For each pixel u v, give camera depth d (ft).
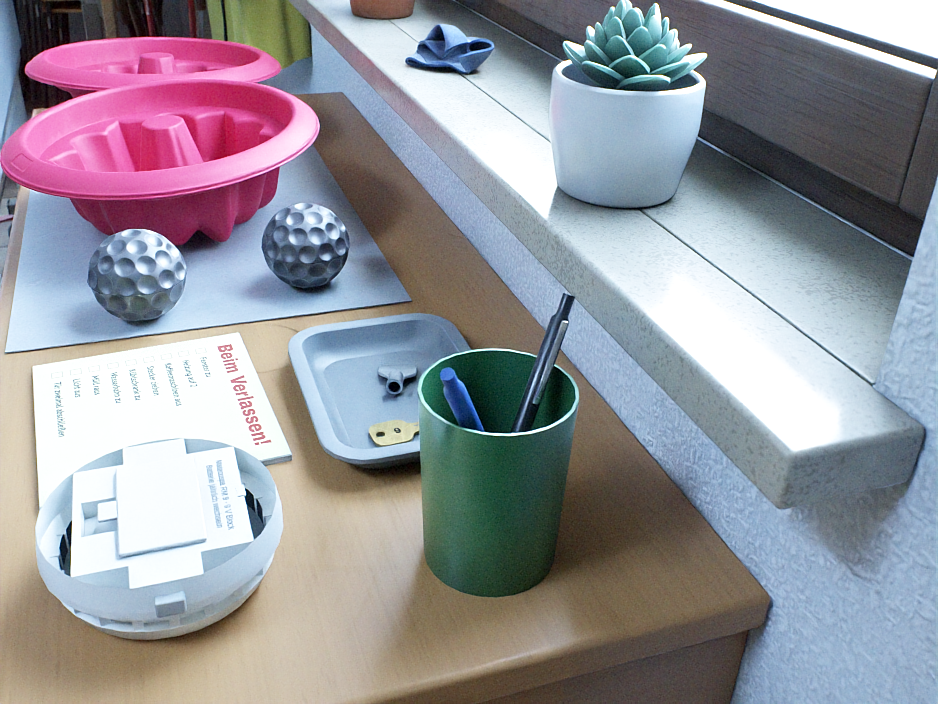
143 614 1.250
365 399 1.869
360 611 1.390
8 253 2.432
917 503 1.139
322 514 1.577
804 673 1.407
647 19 1.627
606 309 1.429
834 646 1.330
